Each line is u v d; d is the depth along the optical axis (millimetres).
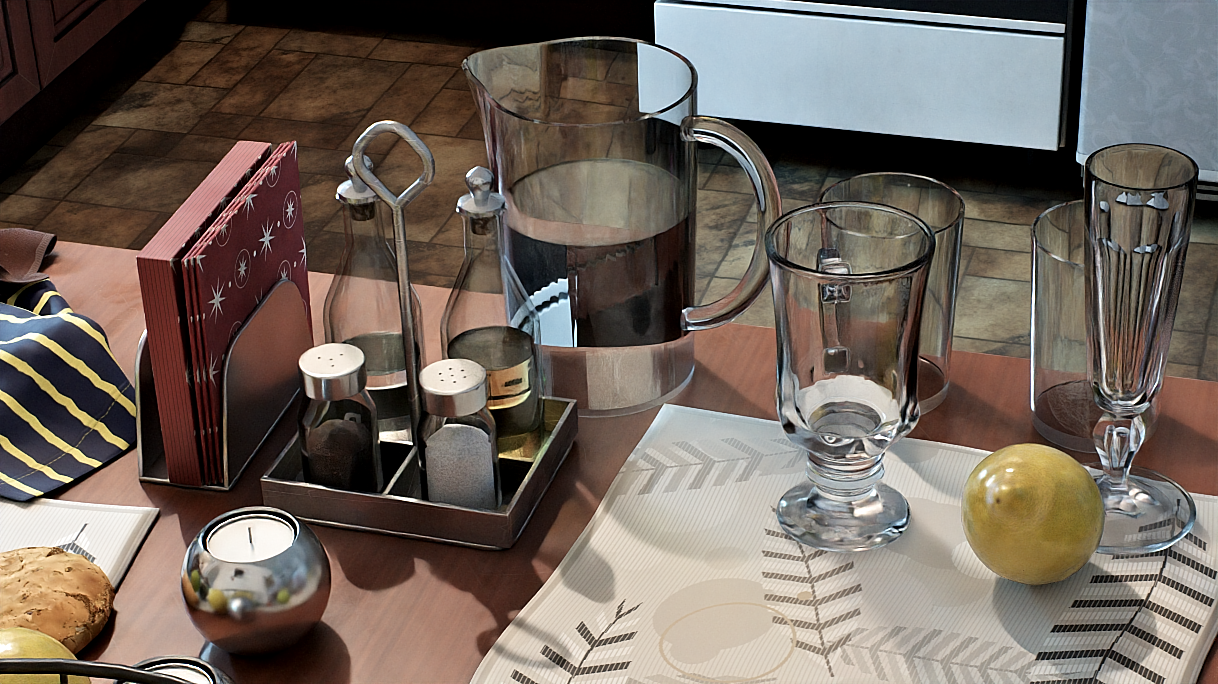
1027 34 2910
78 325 1276
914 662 1079
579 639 1099
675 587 1129
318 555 1090
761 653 1088
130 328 1357
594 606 1119
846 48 2984
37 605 1105
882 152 3169
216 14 3634
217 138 3276
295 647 1107
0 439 1245
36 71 3151
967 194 3062
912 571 1136
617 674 1078
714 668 1080
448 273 2937
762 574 1136
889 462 1211
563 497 1201
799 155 3171
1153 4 2820
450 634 1111
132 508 1200
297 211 1269
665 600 1122
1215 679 1064
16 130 3203
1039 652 1080
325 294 1381
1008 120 2968
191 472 1211
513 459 1192
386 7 3547
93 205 3122
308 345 1296
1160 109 2878
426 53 3487
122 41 3448
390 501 1167
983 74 2948
